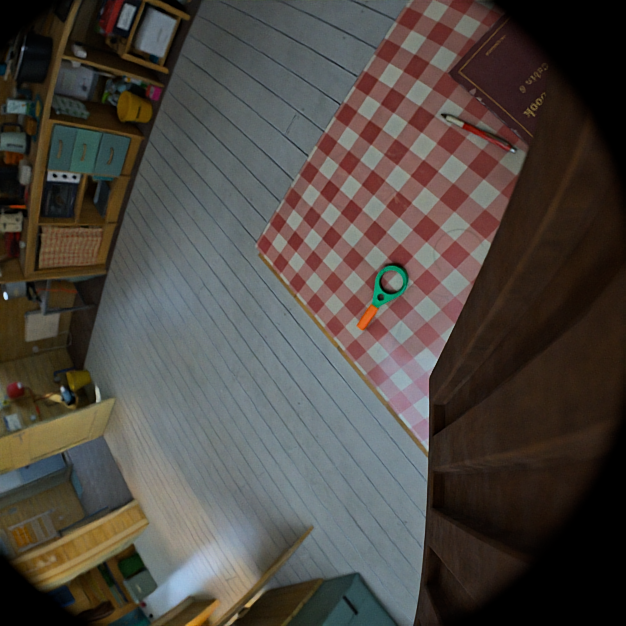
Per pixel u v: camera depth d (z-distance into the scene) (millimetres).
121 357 3313
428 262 583
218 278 2127
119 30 1786
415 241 592
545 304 94
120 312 3169
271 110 1656
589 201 66
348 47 1335
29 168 2091
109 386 3673
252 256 1894
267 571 1725
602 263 64
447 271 564
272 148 1689
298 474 1906
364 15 1259
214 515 2611
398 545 1523
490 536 103
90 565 3478
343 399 1627
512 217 99
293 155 1611
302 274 769
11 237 2502
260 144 1737
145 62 2031
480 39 444
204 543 2821
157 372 2846
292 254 779
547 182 74
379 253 641
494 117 475
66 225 2608
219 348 2221
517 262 96
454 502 190
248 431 2147
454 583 156
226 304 2107
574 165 61
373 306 651
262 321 1917
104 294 3372
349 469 1661
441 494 223
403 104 565
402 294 622
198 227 2182
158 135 2345
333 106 1432
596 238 66
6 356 3958
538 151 77
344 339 720
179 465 2856
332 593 1659
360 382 1551
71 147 2148
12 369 3999
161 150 2343
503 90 442
